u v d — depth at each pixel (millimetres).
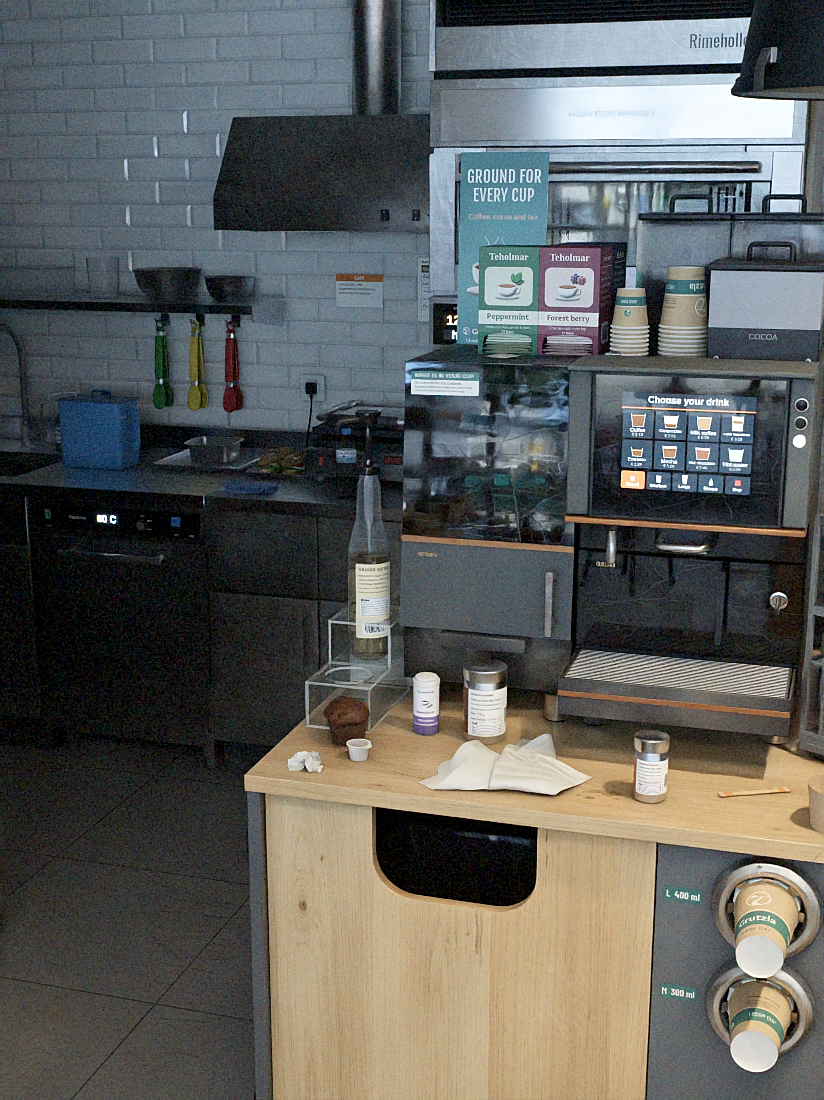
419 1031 2191
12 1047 3134
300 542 4272
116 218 4982
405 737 2298
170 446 5105
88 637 4561
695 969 2036
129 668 4544
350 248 4770
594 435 2103
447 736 2302
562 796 2075
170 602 4446
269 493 4353
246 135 4261
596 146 3689
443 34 3679
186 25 4751
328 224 4125
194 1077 3029
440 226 3800
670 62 3537
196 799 4405
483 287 2363
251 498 4284
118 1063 3077
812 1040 2009
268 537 4299
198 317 4977
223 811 4320
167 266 4968
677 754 2229
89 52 4872
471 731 2269
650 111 3592
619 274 2508
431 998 2171
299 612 4327
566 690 2164
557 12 3671
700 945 2025
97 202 4991
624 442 2092
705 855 1992
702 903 2009
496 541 2290
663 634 2257
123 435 4692
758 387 2020
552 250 2319
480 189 2477
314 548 4264
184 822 4245
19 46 4938
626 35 3552
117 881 3884
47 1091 2982
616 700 2143
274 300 4817
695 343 2292
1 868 3454
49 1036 3175
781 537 2169
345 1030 2229
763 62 2129
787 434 2031
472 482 2289
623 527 2236
